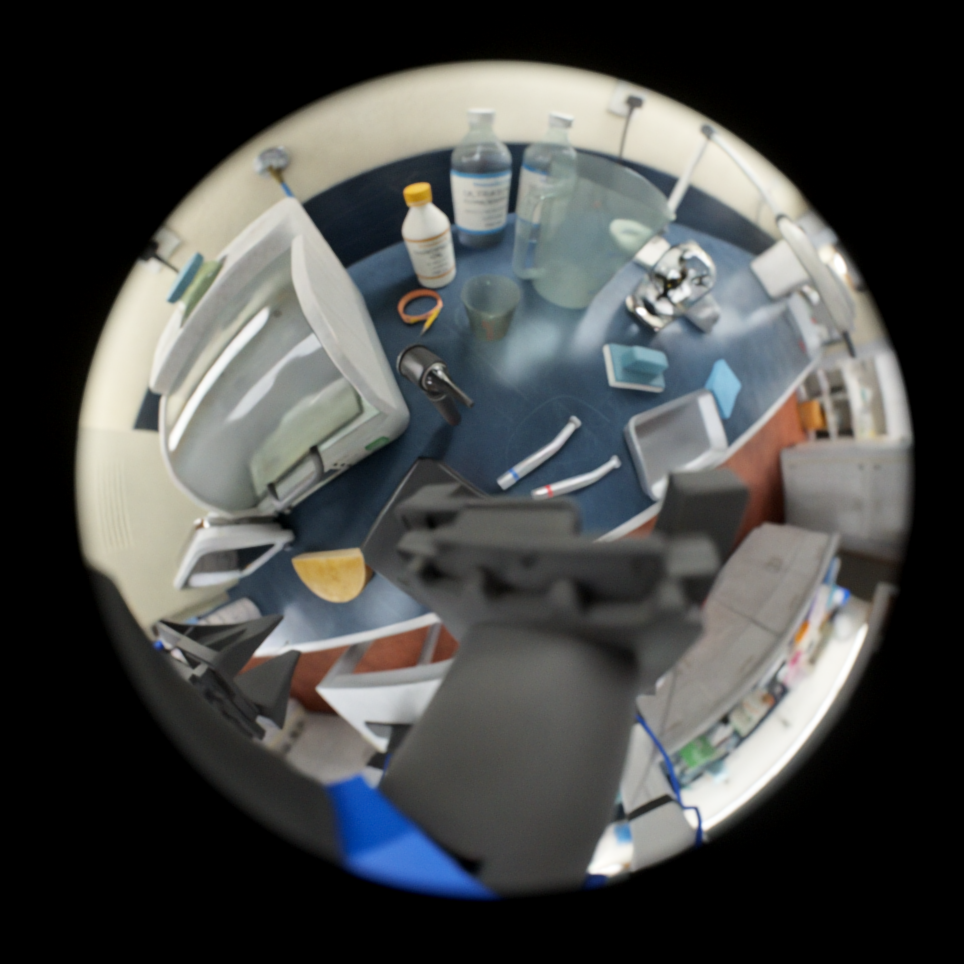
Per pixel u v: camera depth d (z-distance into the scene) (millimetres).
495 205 171
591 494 275
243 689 63
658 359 223
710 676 563
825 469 700
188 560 97
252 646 76
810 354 308
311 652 1113
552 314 265
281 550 258
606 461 274
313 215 118
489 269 259
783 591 582
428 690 285
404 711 285
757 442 1220
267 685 80
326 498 260
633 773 88
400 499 218
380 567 219
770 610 577
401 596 269
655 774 72
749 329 285
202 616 245
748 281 284
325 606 264
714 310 229
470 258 256
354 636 268
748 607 723
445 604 56
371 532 218
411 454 264
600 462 274
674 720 482
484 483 269
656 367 233
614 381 260
